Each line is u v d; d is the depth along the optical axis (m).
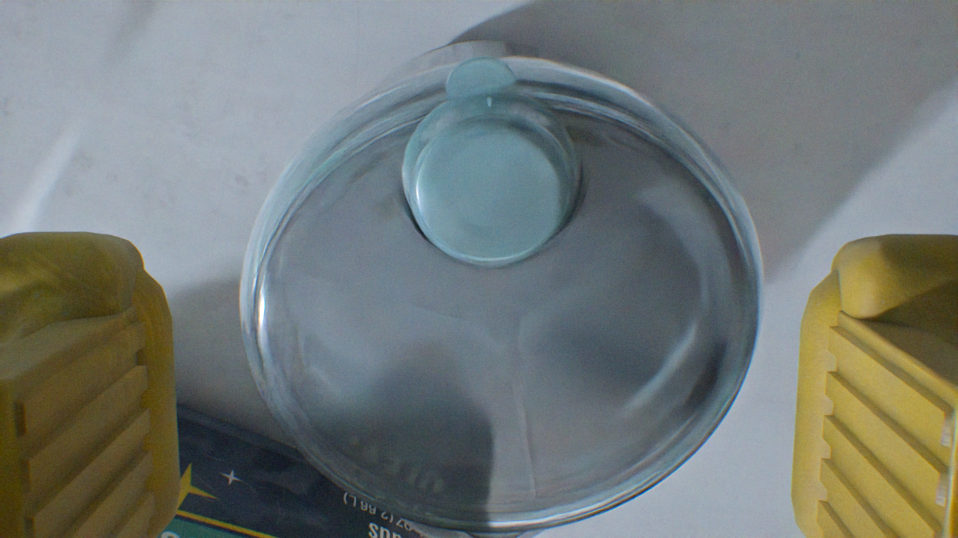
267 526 0.273
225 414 0.314
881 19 0.260
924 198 0.285
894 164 0.280
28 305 0.098
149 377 0.106
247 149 0.273
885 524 0.087
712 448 0.326
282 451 0.303
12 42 0.257
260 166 0.275
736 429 0.322
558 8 0.257
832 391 0.100
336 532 0.284
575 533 0.341
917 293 0.094
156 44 0.259
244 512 0.273
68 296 0.098
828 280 0.105
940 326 0.092
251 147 0.273
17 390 0.077
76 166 0.274
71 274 0.098
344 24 0.258
